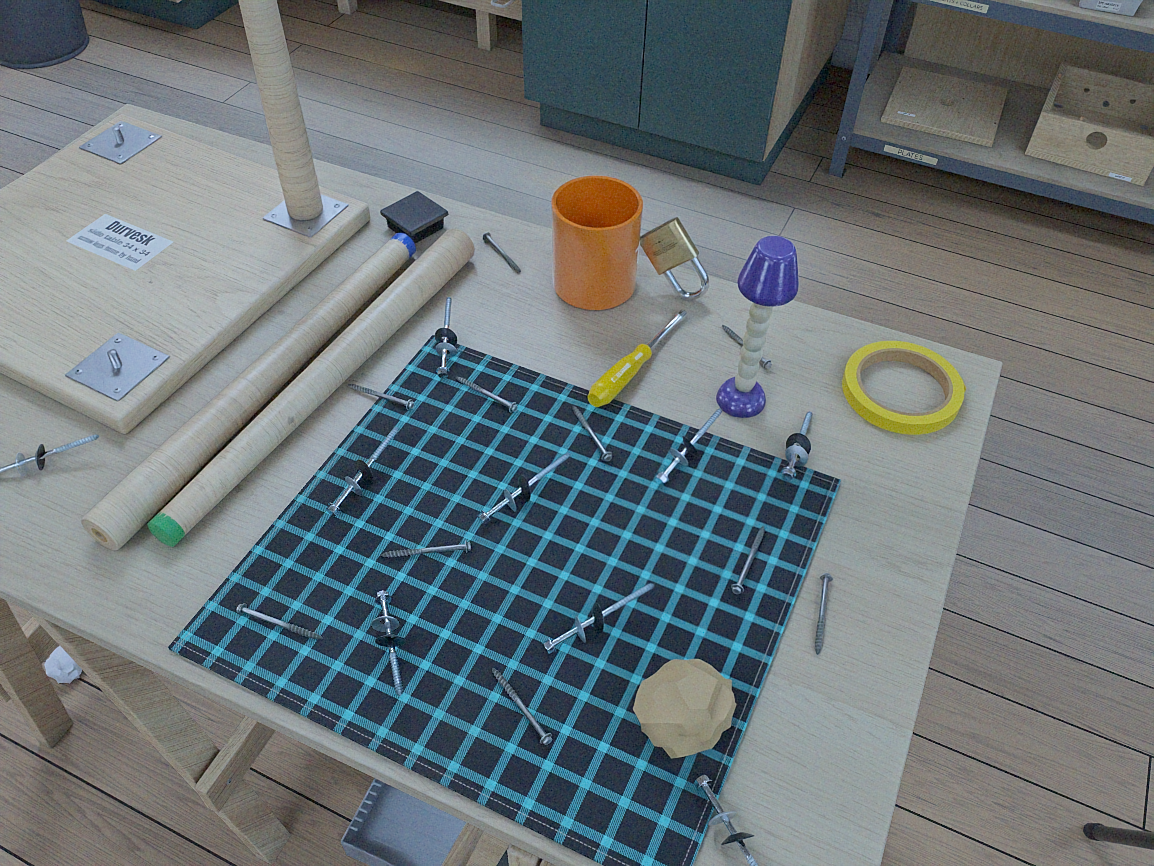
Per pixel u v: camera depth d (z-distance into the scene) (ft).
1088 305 6.794
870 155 7.963
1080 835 4.419
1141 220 6.965
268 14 2.715
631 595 2.302
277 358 2.768
